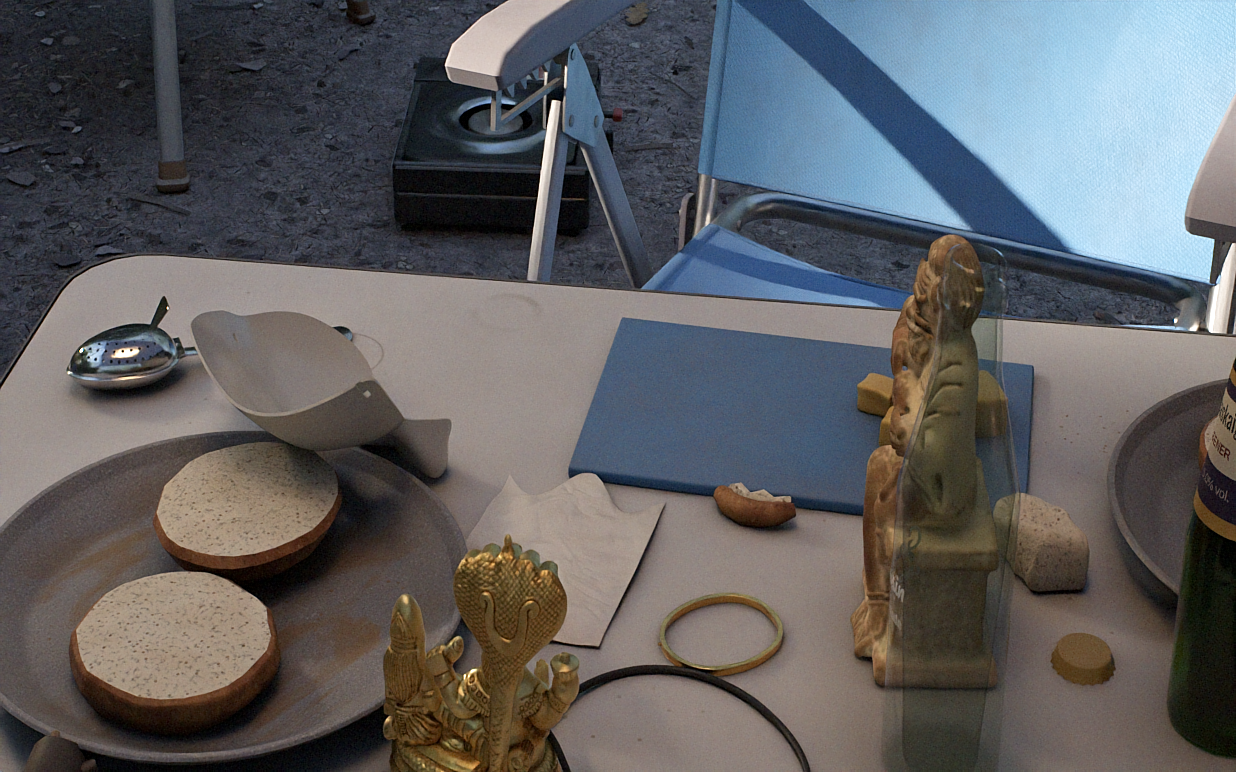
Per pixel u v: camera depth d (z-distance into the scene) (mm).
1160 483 1236
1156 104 2070
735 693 1095
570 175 3115
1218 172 1604
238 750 1021
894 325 1389
